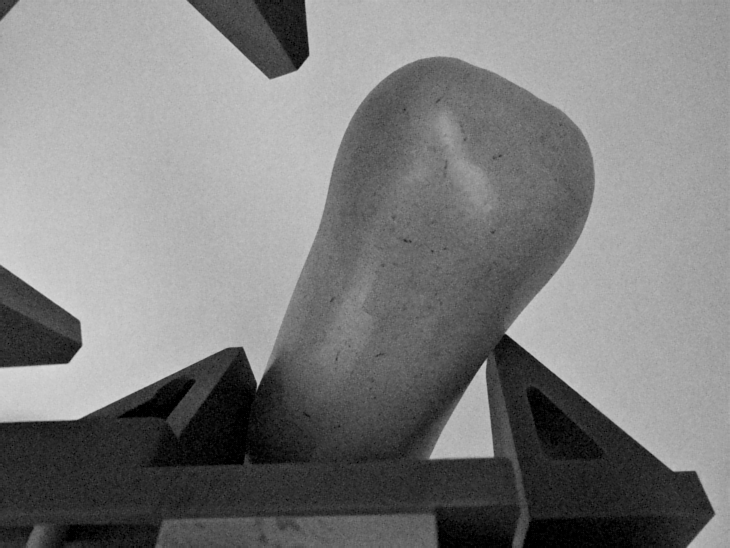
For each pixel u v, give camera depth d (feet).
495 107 0.318
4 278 0.326
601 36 1.240
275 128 1.244
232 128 1.248
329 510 0.245
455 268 0.336
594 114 1.218
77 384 1.190
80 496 0.259
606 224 1.187
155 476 0.264
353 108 1.242
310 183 1.225
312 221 1.214
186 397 0.355
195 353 1.188
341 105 1.244
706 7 1.238
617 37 1.238
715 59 1.222
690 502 0.308
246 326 1.191
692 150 1.199
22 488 0.265
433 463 0.255
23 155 1.261
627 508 0.309
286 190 1.225
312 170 1.228
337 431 0.381
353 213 0.357
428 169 0.320
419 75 0.344
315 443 0.387
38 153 1.260
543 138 0.320
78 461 0.274
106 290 1.213
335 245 0.374
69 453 0.278
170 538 0.248
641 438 1.129
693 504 0.307
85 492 0.261
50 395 1.190
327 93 1.249
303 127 1.241
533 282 0.358
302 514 0.249
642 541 0.331
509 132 0.315
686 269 1.168
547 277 0.368
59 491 0.262
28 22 1.302
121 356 1.194
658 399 1.137
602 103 1.220
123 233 1.228
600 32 1.241
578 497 0.317
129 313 1.205
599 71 1.230
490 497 0.241
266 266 1.205
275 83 1.257
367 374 0.367
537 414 0.395
